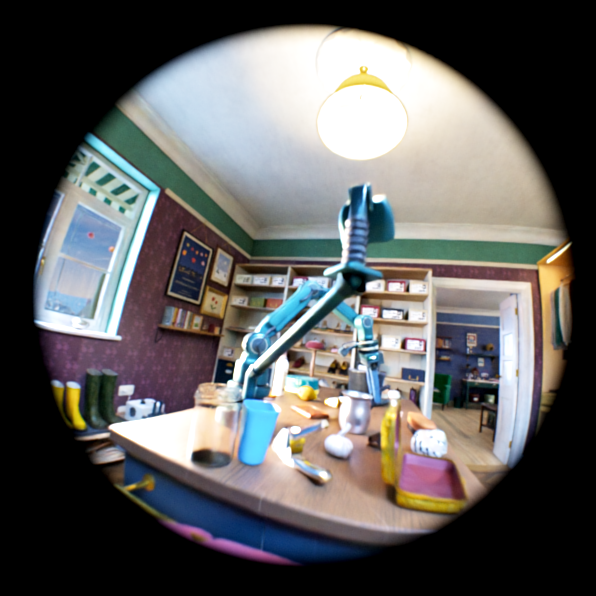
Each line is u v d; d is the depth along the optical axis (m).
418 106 1.485
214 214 2.830
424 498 0.282
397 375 2.659
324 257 3.330
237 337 3.361
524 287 2.482
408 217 2.847
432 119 1.559
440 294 5.714
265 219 3.385
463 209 2.497
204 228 2.685
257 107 1.683
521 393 2.260
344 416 0.632
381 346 2.585
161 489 0.357
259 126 1.861
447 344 6.499
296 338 0.401
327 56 1.242
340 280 0.308
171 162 2.141
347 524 0.260
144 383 2.029
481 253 2.744
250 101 1.635
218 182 2.651
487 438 3.304
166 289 2.223
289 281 3.025
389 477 0.310
